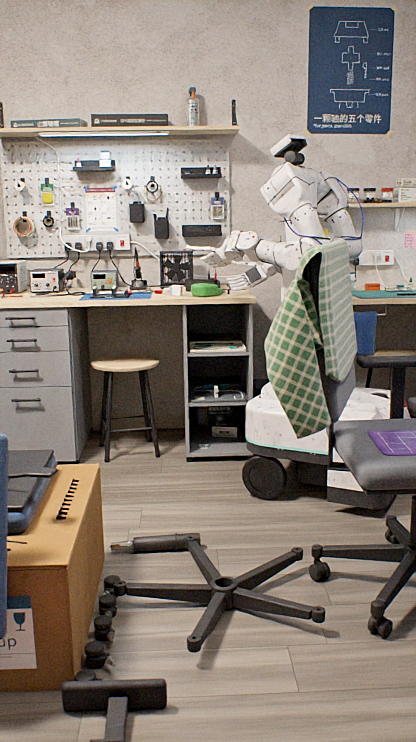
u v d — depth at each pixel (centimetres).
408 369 378.9
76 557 174.3
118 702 157.1
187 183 351.1
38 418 315.2
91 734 153.5
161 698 159.9
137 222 347.3
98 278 341.8
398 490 181.0
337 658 179.3
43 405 314.0
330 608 202.5
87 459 331.6
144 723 156.8
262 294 366.7
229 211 357.0
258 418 273.6
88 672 166.9
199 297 309.6
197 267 362.2
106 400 343.7
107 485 298.9
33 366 310.0
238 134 349.1
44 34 335.2
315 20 339.2
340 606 203.4
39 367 310.3
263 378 376.3
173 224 355.0
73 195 349.8
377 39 342.3
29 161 345.4
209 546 242.1
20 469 201.7
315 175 279.0
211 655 181.4
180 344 370.4
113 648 184.8
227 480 302.8
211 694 166.3
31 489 186.9
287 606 191.7
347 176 355.8
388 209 360.3
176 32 337.7
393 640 186.5
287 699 164.1
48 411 314.7
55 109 342.7
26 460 209.2
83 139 346.3
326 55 342.9
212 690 167.7
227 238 278.7
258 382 371.3
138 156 347.2
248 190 355.2
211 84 343.5
